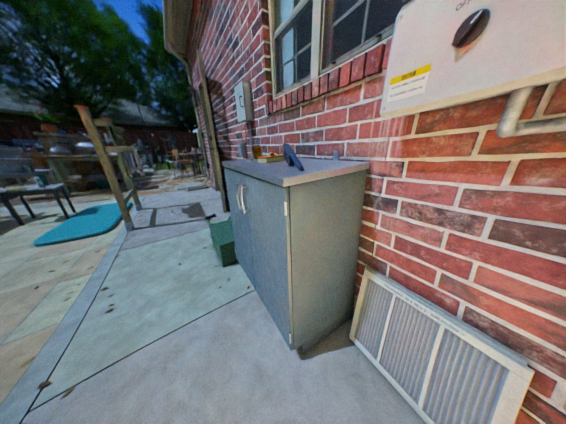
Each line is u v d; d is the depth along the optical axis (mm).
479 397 727
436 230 768
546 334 633
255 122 2019
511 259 639
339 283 1086
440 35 567
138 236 2620
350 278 1134
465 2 530
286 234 790
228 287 1577
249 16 1718
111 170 2585
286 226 778
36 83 15582
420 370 852
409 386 893
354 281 1165
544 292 614
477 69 522
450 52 555
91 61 14311
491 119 618
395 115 693
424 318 832
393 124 826
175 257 2066
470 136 653
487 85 513
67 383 1095
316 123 1220
